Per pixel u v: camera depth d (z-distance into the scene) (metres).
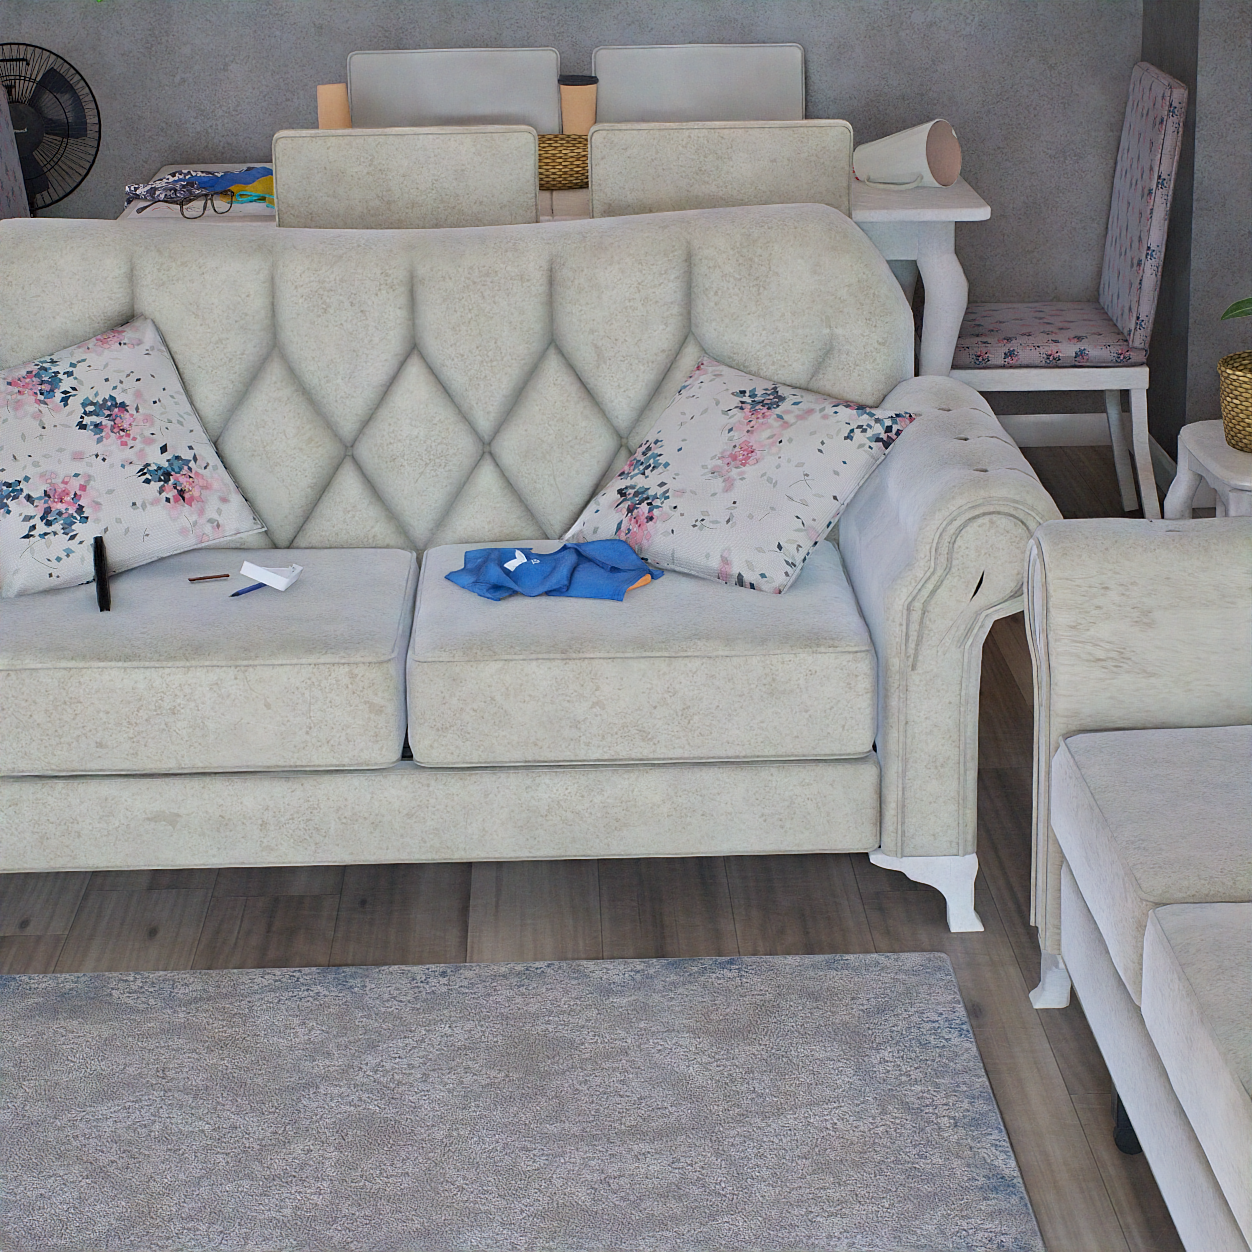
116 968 4.400
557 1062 4.040
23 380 4.805
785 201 5.749
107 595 4.535
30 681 4.346
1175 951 3.263
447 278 4.942
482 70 7.125
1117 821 3.644
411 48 7.223
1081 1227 3.595
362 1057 4.065
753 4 7.217
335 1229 3.597
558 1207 3.642
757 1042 4.092
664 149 5.713
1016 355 6.358
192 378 4.953
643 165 5.724
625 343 4.961
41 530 4.690
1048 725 4.022
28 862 4.437
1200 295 6.780
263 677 4.352
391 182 5.713
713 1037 4.110
